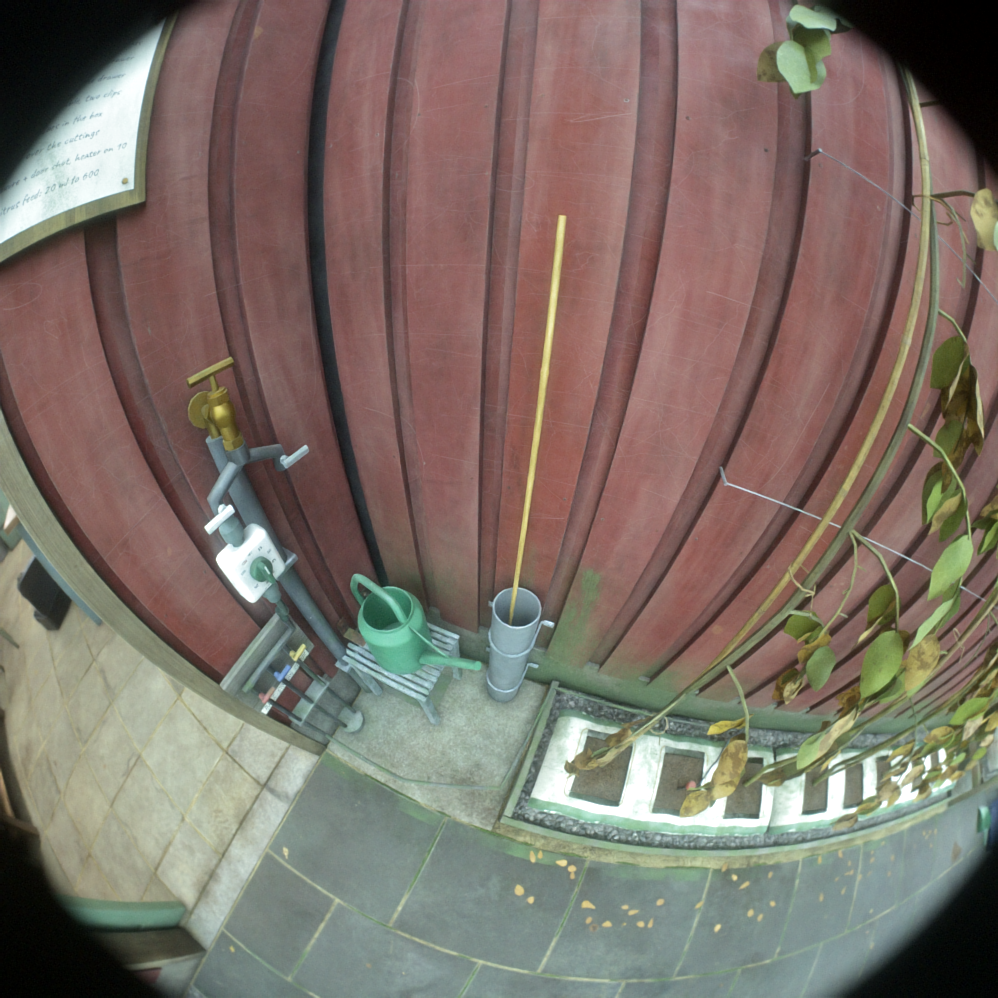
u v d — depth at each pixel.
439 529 0.736
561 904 0.493
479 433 0.544
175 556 0.340
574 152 0.237
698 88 0.120
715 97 0.121
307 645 0.669
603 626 0.747
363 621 0.684
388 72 0.174
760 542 0.481
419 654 0.753
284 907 0.347
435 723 0.923
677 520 0.525
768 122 0.114
